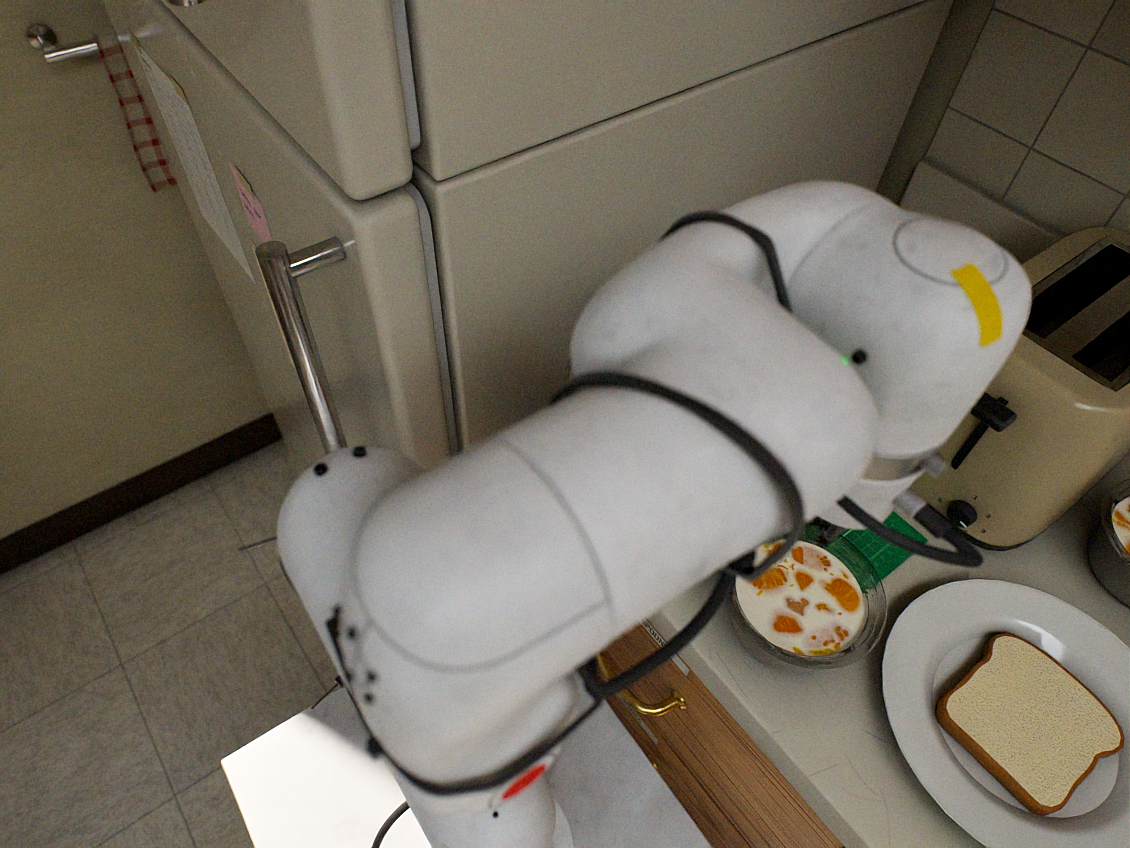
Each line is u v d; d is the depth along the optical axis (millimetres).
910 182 943
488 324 669
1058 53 762
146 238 1353
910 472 351
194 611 1593
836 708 597
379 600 207
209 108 717
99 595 1608
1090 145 776
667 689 749
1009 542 672
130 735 1432
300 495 330
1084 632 625
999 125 839
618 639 799
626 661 810
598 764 712
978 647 628
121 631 1560
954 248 290
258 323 1113
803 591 605
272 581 1642
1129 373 574
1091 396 559
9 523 1562
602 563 219
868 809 552
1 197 1172
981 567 682
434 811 280
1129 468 760
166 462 1709
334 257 565
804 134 784
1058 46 759
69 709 1458
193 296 1484
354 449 338
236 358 1645
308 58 443
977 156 874
